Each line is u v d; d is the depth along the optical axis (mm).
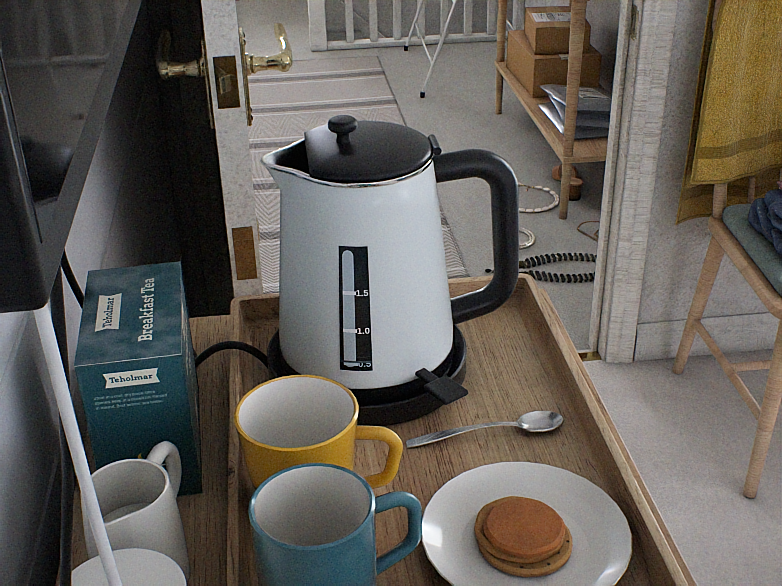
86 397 737
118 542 662
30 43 304
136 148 1550
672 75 2041
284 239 839
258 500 651
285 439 786
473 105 3852
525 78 3389
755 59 1964
